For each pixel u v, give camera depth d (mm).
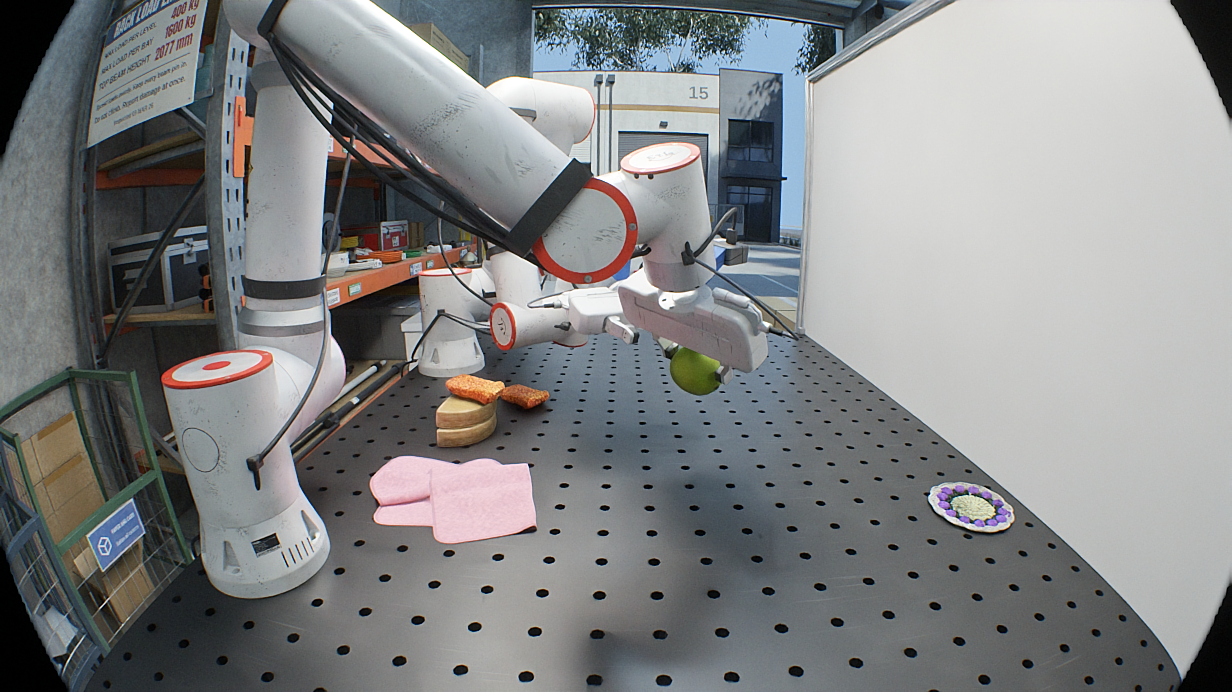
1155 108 273
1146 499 322
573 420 844
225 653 305
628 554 505
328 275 1833
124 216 1328
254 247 456
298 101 429
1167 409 307
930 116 747
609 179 484
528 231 359
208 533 373
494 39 3793
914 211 839
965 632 354
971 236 671
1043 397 516
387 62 321
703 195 498
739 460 708
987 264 636
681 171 465
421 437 761
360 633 368
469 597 430
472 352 1080
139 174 1281
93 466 1146
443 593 432
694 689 336
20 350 796
